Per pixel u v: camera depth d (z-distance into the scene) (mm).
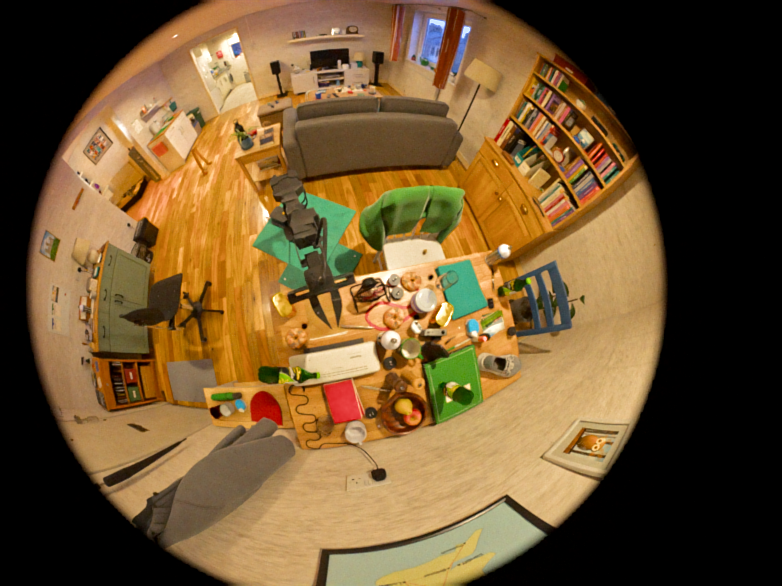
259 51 1482
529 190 975
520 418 442
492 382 736
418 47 1388
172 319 1154
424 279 869
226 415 905
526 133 800
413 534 163
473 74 780
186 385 1393
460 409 675
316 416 727
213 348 1501
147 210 1992
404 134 1377
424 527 177
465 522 138
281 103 1884
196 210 1890
